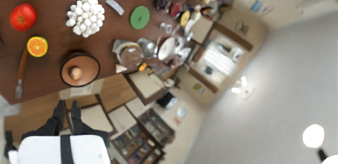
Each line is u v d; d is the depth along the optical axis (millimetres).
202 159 1420
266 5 1057
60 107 92
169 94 3953
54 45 185
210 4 2117
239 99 2019
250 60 2596
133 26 365
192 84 4737
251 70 2214
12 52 81
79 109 114
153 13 400
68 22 149
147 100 752
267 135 529
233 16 2720
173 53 927
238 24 2667
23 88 135
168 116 3268
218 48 3524
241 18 2510
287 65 689
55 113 78
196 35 1064
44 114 793
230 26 2931
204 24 960
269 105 831
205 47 3522
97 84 792
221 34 3297
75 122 87
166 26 470
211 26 926
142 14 352
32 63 145
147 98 768
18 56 100
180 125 3066
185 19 546
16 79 107
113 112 2334
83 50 274
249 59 2644
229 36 3037
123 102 2673
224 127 1776
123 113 2434
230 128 1529
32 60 143
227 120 1889
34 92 176
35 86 175
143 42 428
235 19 2700
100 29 277
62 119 89
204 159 1370
